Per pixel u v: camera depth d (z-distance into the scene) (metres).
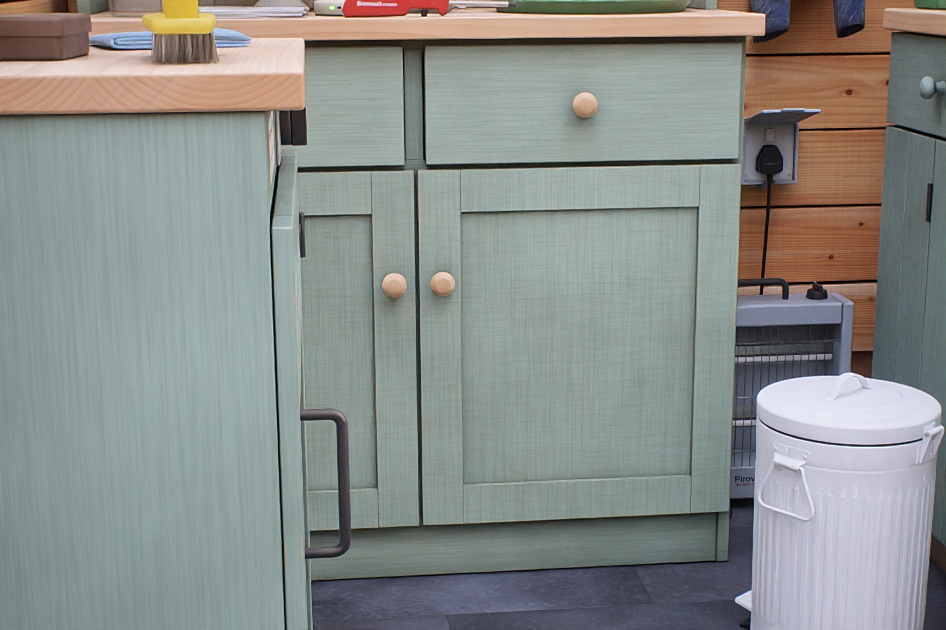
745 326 2.653
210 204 1.139
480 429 2.382
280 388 1.181
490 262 2.322
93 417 1.166
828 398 2.060
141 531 1.192
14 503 1.175
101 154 1.121
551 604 2.338
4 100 1.096
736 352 2.741
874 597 2.031
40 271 1.136
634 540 2.474
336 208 2.267
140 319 1.153
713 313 2.374
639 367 2.389
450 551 2.442
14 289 1.137
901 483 2.001
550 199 2.302
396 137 2.253
